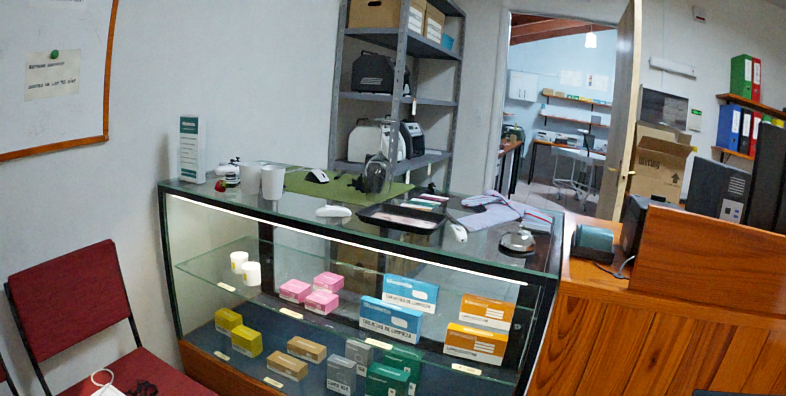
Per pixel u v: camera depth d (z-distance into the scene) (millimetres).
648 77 2397
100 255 956
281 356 1287
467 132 3048
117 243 1079
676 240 632
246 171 1087
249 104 1560
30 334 693
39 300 738
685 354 655
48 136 772
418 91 3127
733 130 1967
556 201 5804
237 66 1442
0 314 657
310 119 1984
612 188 2120
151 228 1211
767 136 618
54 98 762
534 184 6962
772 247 535
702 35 2117
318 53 1916
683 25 2168
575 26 6377
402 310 1008
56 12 678
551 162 7254
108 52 889
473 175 3104
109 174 1014
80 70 820
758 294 562
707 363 633
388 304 1032
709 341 626
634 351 704
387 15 1909
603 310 719
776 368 547
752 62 1787
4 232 675
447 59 2942
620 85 2178
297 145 1930
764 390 565
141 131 1101
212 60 1314
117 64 947
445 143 3136
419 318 989
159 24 1048
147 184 1167
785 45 1756
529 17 5422
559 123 7032
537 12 2627
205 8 1206
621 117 2061
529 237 829
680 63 2221
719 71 2124
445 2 2517
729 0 1917
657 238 649
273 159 1782
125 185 1081
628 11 1855
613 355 725
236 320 1413
